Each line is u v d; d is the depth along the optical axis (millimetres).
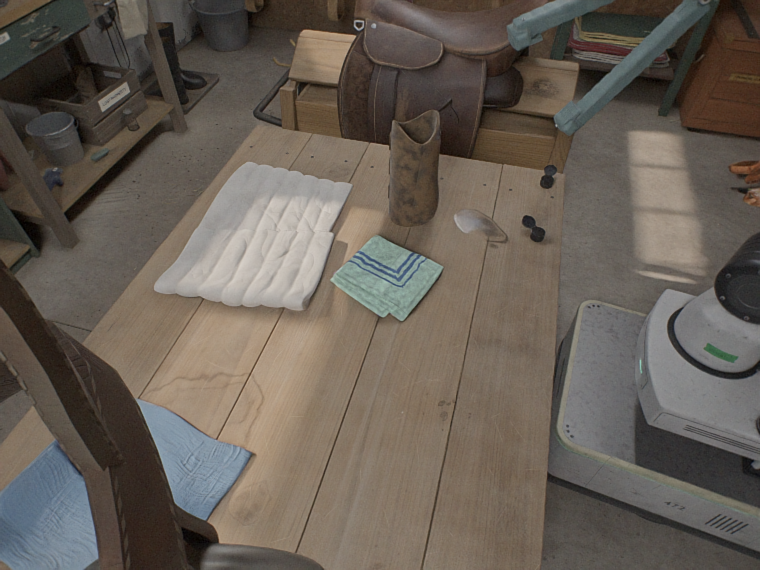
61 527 639
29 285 1987
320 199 1062
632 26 2729
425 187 954
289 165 1162
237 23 3215
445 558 625
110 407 91
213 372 801
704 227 2209
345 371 802
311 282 892
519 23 788
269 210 1040
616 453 1248
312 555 627
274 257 934
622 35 2667
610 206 2302
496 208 1062
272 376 796
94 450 80
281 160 1174
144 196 2349
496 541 638
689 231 2192
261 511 662
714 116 2611
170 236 1006
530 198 1084
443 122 1263
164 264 956
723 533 1270
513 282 926
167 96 2542
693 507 1240
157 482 97
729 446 1071
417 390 779
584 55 2772
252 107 2871
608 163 2519
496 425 741
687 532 1350
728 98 2531
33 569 601
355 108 1287
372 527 649
